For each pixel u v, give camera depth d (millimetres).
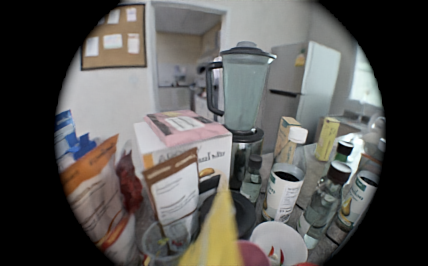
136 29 1295
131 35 1298
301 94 1542
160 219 231
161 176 220
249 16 1682
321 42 1955
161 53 4902
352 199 302
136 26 1284
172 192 232
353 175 558
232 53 341
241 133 426
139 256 244
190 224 272
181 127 276
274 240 305
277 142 657
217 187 357
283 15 1840
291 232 291
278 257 276
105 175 222
